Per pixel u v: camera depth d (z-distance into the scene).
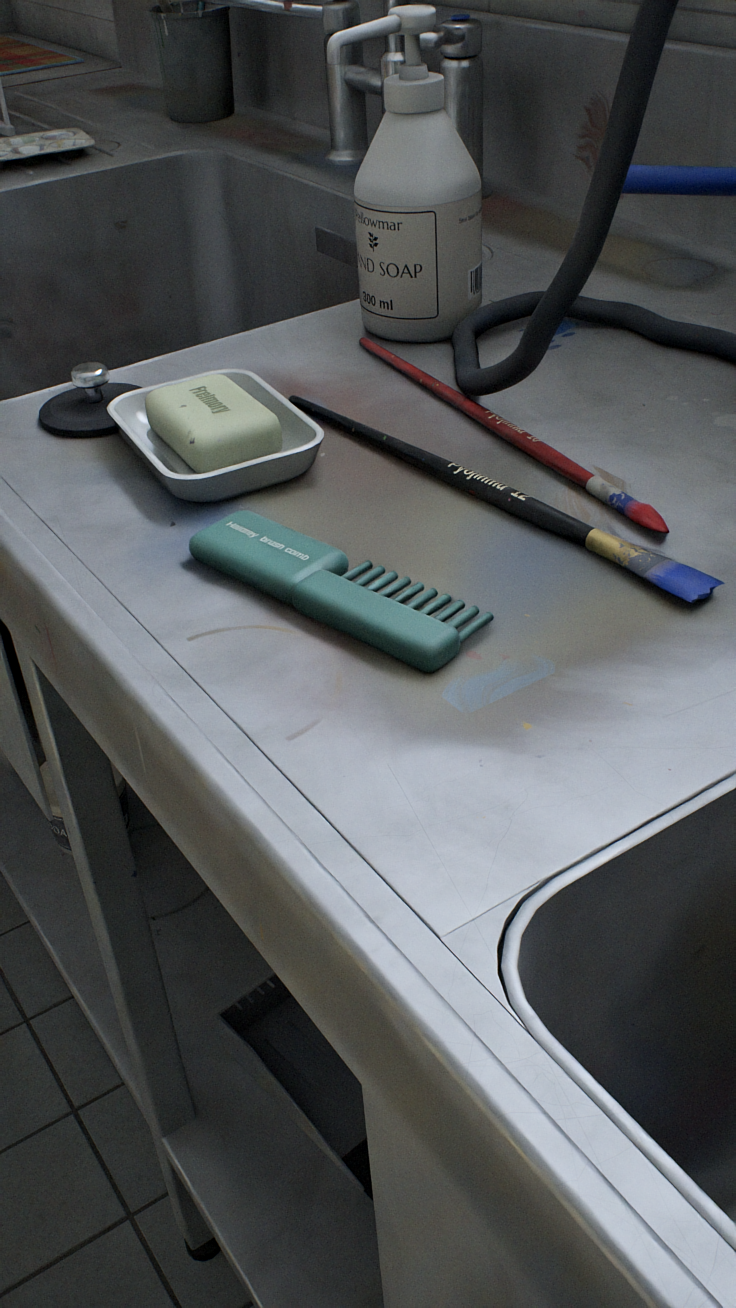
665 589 0.521
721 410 0.674
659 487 0.607
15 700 0.824
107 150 1.254
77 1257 1.228
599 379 0.718
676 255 0.889
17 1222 1.262
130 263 1.261
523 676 0.486
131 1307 1.184
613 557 0.543
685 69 0.865
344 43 0.673
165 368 0.772
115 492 0.638
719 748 0.445
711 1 0.847
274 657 0.508
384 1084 0.394
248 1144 1.071
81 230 1.218
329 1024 0.421
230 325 1.337
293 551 0.548
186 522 0.607
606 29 0.935
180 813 0.489
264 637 0.520
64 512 0.623
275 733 0.467
